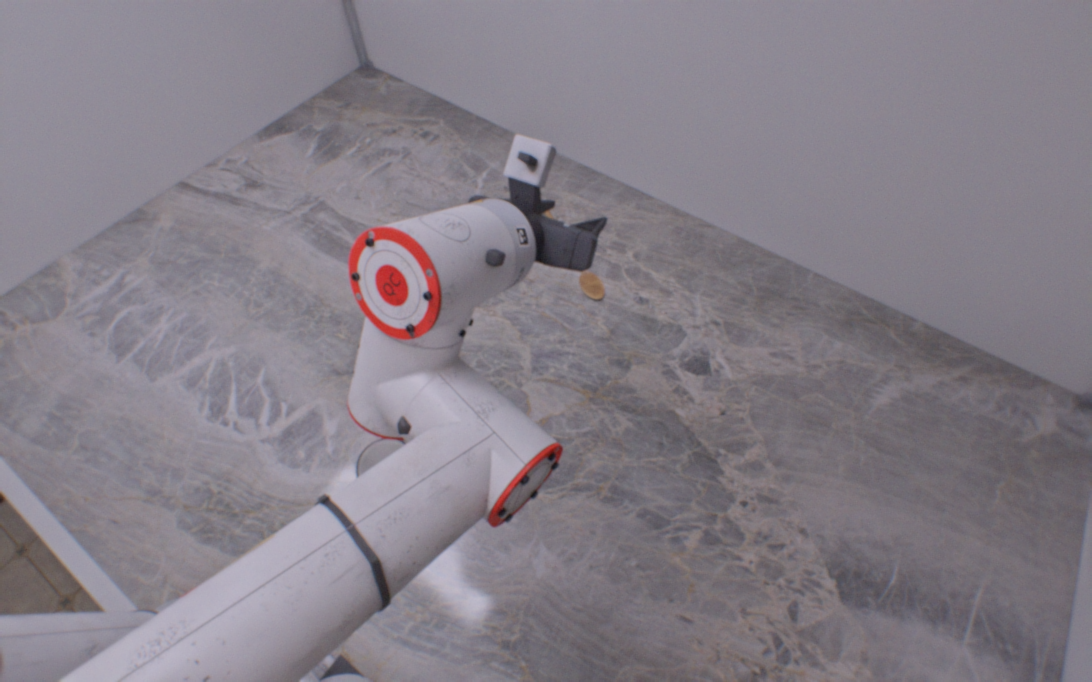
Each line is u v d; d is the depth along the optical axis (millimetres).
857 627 781
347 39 1463
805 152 968
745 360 1021
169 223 1208
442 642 769
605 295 1103
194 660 252
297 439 933
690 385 992
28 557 1493
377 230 348
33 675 354
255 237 1186
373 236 351
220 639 260
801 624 782
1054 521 862
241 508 869
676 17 936
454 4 1206
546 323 1065
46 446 925
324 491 884
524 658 758
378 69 1534
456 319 388
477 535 848
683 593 804
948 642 771
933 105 803
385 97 1463
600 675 748
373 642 768
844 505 875
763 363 1018
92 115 1070
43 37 952
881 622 784
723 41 917
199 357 1021
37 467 905
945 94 784
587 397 978
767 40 875
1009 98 744
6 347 1031
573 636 773
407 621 783
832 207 1012
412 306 358
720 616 788
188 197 1253
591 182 1285
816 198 1018
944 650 765
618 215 1226
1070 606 796
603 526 856
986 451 925
